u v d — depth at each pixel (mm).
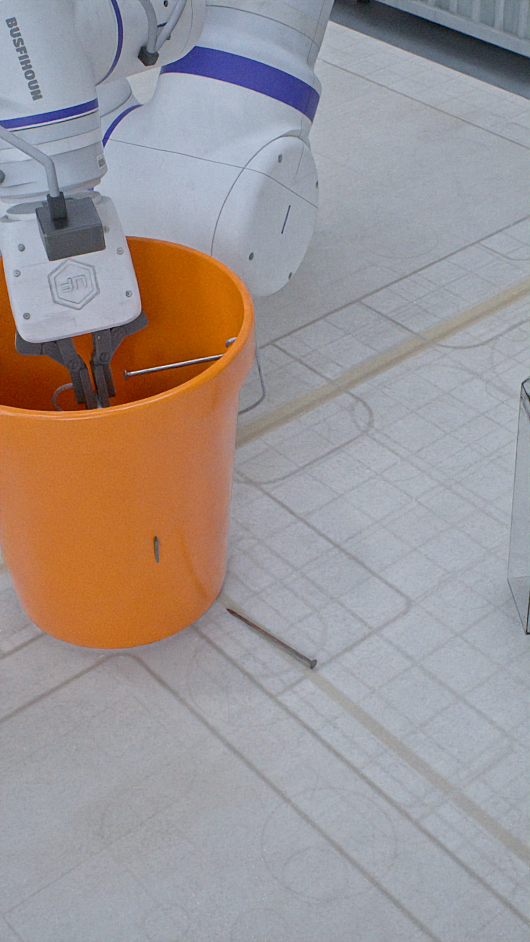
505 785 1053
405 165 1862
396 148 1903
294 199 1339
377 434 1401
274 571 1249
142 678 1153
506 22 3914
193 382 1003
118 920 974
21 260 1076
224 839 1024
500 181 1816
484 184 1811
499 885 984
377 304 1592
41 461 1019
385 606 1209
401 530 1286
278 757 1083
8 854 1021
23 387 1214
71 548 1085
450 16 4051
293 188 1331
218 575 1199
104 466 1021
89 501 1045
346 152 1899
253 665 1160
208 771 1074
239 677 1150
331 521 1299
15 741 1105
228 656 1169
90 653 1178
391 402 1443
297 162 1323
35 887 997
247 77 1287
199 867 1006
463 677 1141
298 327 1560
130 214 1324
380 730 1100
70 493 1039
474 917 965
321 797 1051
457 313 1571
